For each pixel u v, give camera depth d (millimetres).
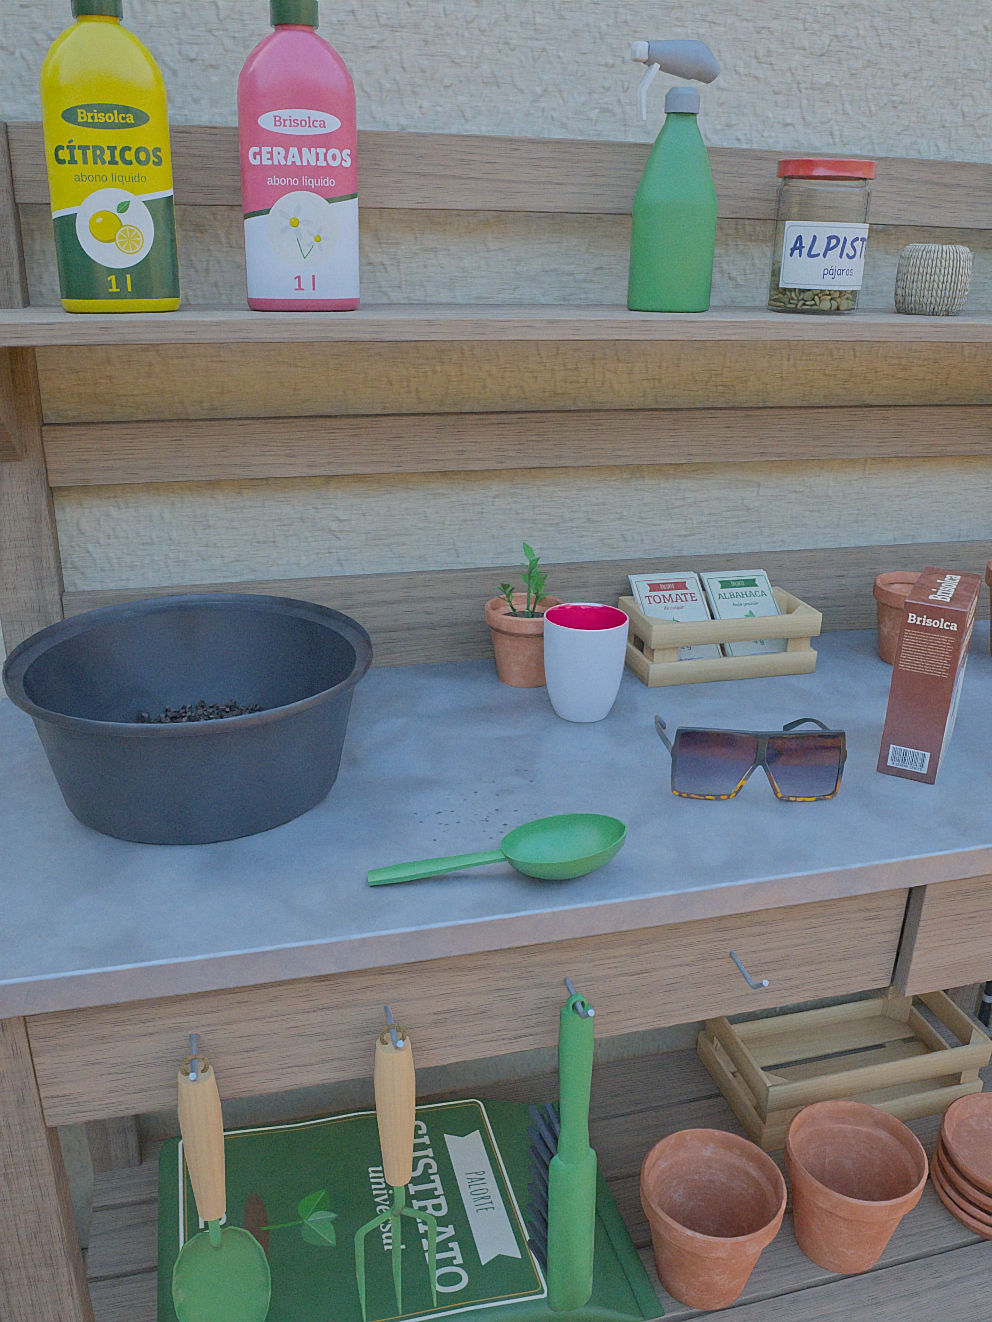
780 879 826
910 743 965
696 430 1214
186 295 1074
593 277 1171
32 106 979
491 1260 1144
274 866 824
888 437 1280
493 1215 1200
